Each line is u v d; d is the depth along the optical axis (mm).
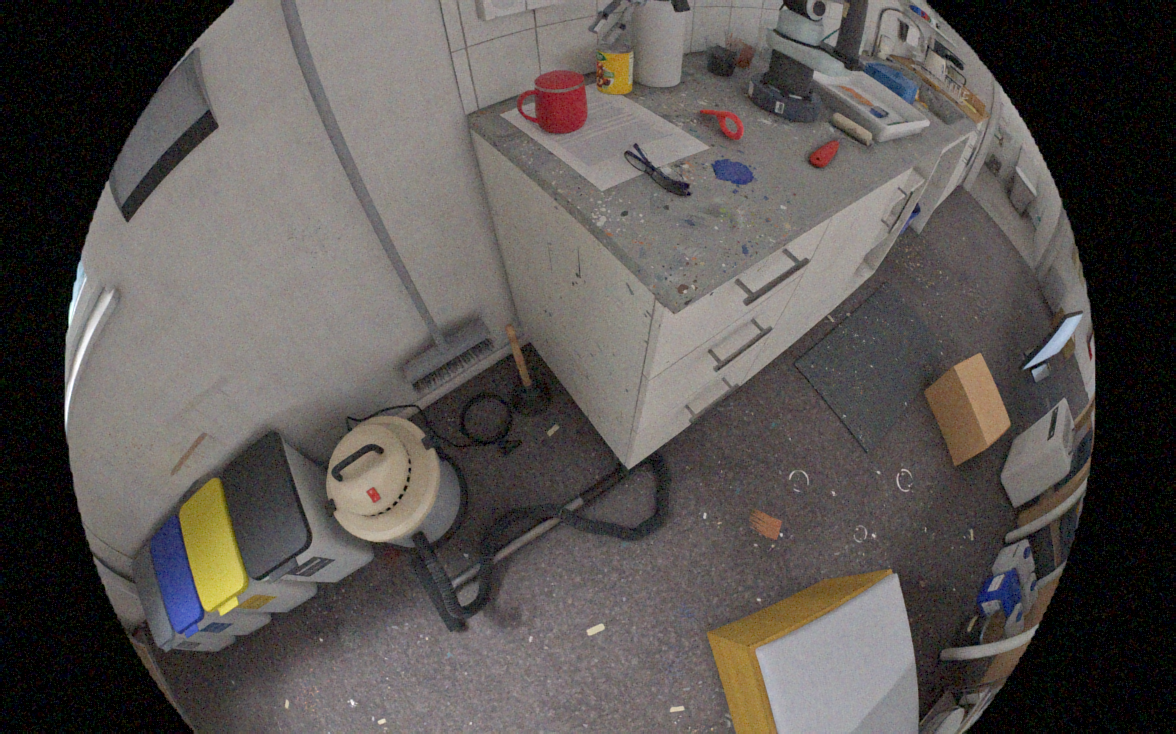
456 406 1456
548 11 626
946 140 794
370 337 1066
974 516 1142
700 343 751
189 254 542
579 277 738
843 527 1205
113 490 618
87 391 418
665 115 712
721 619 1117
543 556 1230
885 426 1338
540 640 1117
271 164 559
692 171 626
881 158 679
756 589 1148
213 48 262
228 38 275
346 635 1108
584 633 1123
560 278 826
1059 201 935
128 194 291
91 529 491
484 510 1297
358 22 449
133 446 650
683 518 1262
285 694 975
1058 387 1331
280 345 875
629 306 632
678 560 1206
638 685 1043
